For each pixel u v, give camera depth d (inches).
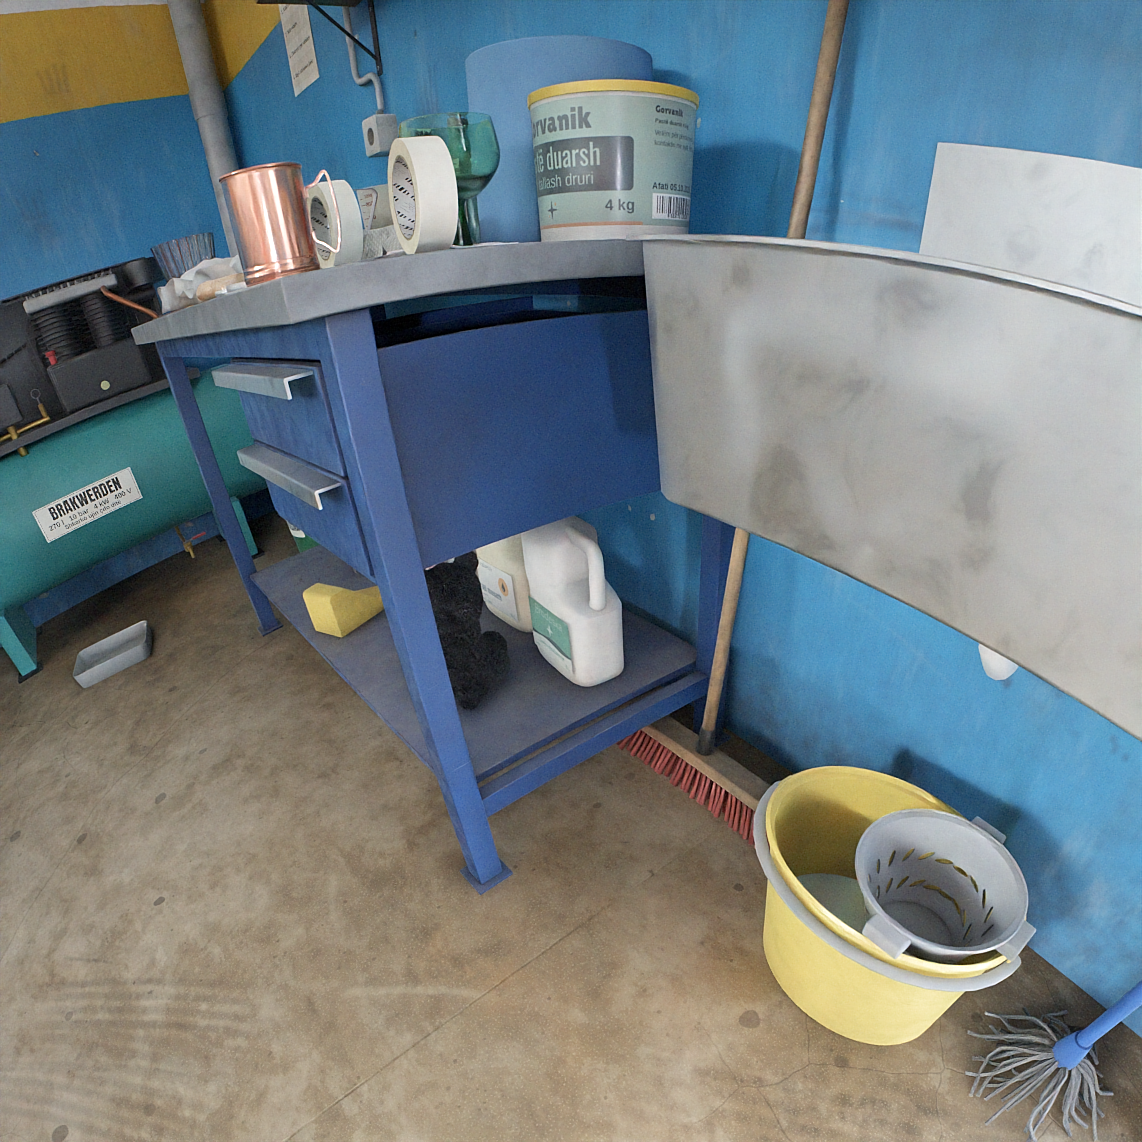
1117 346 8.41
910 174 18.28
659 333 15.38
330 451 21.76
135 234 47.12
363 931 40.42
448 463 24.68
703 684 46.43
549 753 40.78
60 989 36.30
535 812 46.90
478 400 23.45
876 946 28.55
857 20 14.33
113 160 39.34
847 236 22.07
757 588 41.46
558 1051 36.31
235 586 71.30
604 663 42.72
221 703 55.41
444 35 24.14
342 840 44.96
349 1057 35.31
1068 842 34.76
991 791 37.14
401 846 44.72
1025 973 40.23
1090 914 36.13
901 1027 34.65
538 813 46.84
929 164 17.52
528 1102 34.47
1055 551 12.18
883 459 13.74
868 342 11.80
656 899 42.68
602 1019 37.58
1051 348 9.29
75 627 68.54
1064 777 32.70
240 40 33.81
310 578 55.85
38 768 50.42
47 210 38.48
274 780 48.72
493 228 23.92
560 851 44.80
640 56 17.91
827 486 15.44
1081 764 31.43
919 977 28.66
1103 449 9.95
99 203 41.77
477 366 22.27
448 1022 37.00
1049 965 40.64
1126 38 10.21
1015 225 17.25
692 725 53.18
